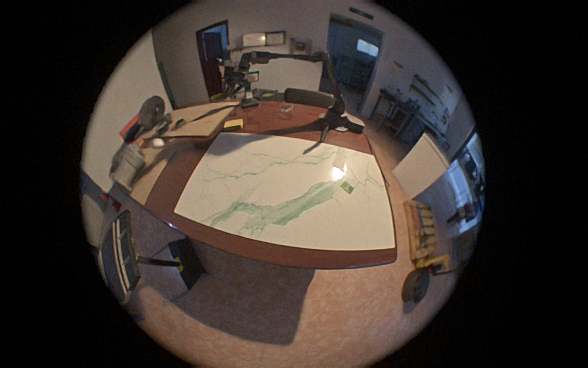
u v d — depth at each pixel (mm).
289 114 703
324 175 457
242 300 702
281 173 454
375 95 1913
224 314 597
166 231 934
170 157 495
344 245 322
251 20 941
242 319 594
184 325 395
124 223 288
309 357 324
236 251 309
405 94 1498
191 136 588
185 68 1722
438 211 1091
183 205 367
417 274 573
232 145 532
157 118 720
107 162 554
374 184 445
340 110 573
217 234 330
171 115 798
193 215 352
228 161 479
